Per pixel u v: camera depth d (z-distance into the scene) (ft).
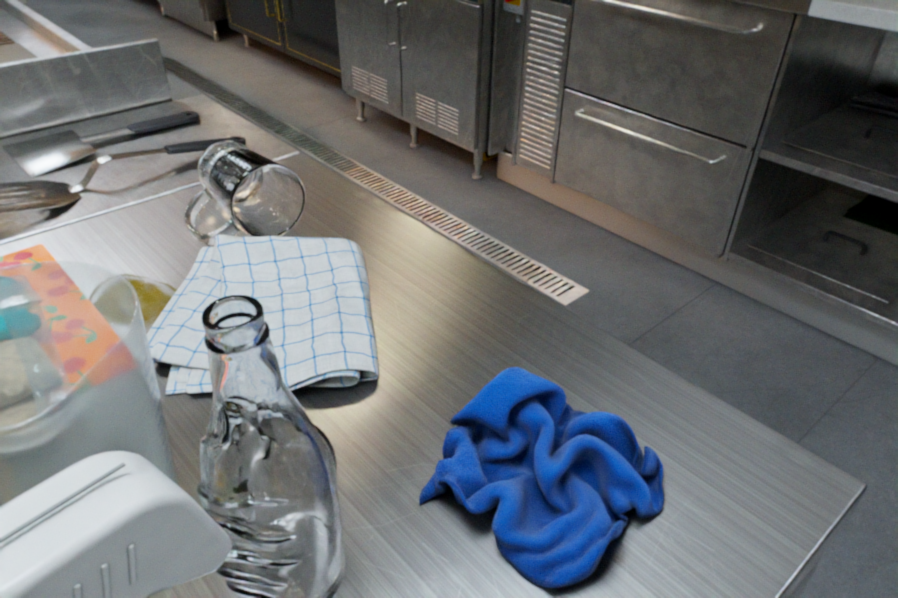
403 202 8.889
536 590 1.386
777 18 5.830
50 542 0.472
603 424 1.595
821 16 5.494
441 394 1.834
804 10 5.566
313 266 2.206
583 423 1.604
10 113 3.136
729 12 6.101
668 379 1.894
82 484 0.513
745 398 6.038
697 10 6.305
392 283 2.252
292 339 1.920
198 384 1.833
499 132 9.067
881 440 5.674
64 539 0.474
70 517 0.489
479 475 1.518
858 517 5.066
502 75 8.621
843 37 6.468
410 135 10.659
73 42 4.316
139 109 3.450
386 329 2.056
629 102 7.211
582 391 1.850
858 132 6.566
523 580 1.403
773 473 1.636
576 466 1.568
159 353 1.899
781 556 1.459
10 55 4.079
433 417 1.765
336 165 9.796
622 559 1.445
